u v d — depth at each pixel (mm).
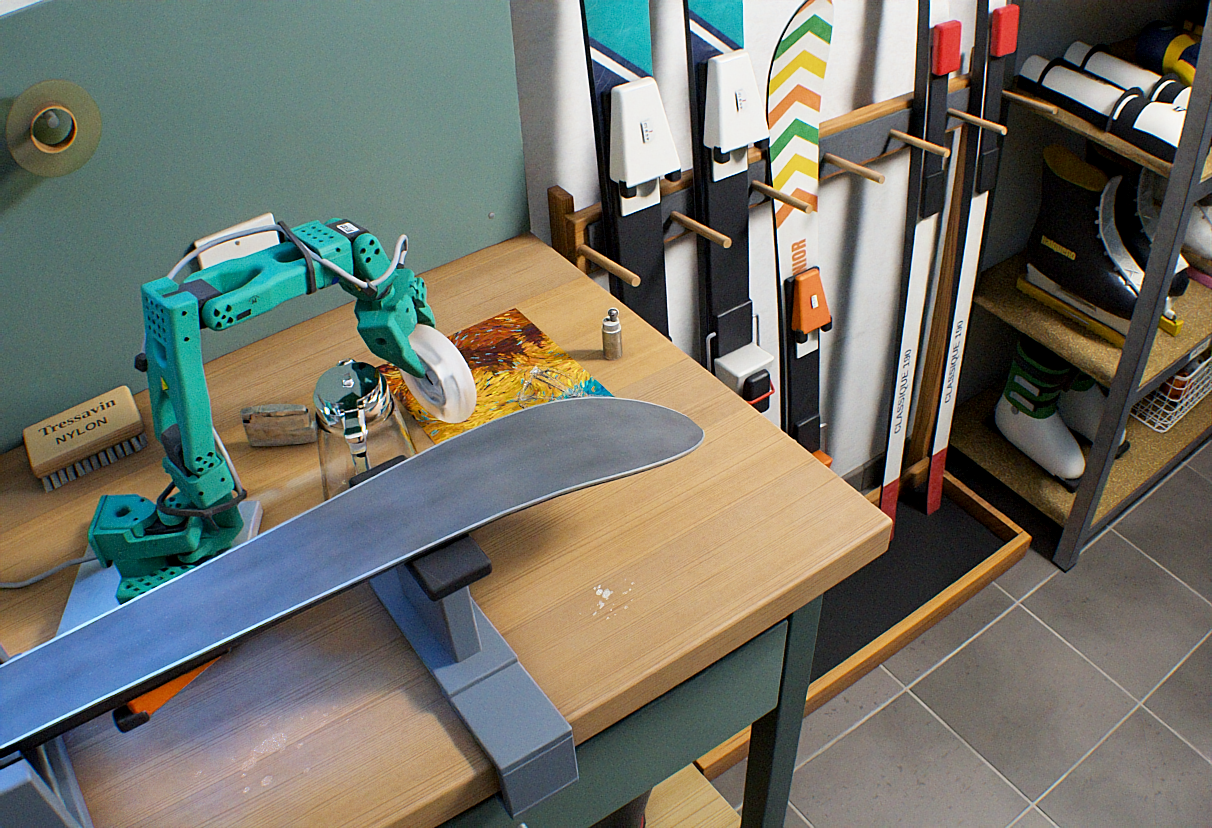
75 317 965
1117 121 1497
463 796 722
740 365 1420
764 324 1670
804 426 1588
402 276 890
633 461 777
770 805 1198
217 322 736
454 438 776
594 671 780
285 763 723
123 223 947
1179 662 1760
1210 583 1890
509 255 1214
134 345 1021
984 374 2215
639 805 1262
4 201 861
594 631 809
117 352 1013
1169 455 2025
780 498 908
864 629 1849
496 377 1046
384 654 797
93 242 938
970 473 2158
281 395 1040
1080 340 1772
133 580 815
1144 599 1876
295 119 1000
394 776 715
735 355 1438
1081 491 1825
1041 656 1798
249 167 998
